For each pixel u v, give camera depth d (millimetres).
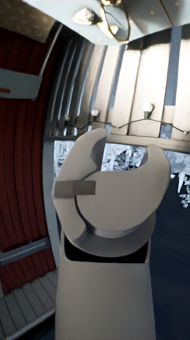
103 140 120
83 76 633
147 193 84
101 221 63
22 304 762
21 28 253
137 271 62
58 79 813
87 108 626
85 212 63
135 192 81
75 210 62
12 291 843
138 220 69
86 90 618
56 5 129
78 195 68
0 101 568
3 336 282
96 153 119
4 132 689
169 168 111
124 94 489
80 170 79
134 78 450
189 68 329
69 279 52
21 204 936
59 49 750
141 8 159
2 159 719
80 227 58
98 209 67
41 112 885
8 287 814
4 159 746
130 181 86
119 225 64
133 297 51
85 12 155
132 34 256
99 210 66
